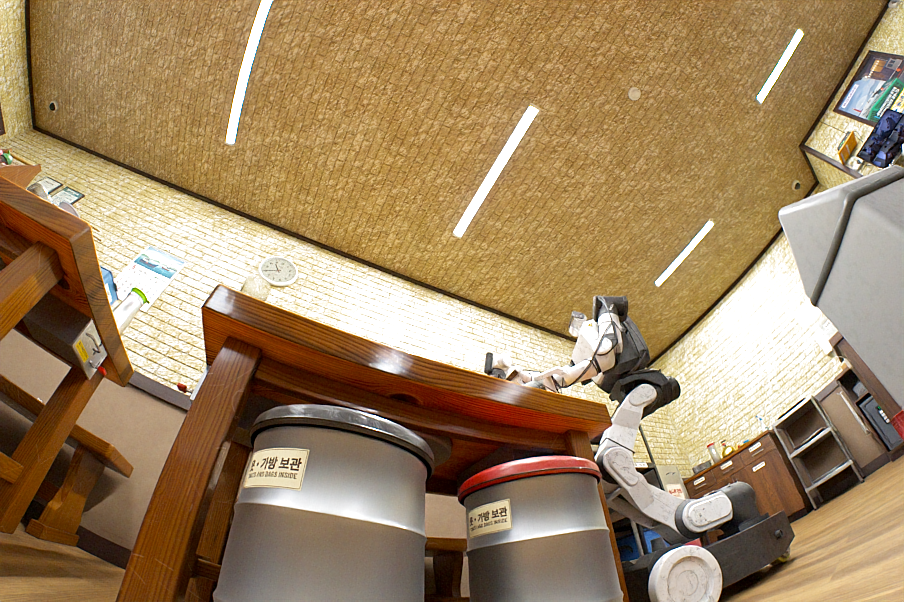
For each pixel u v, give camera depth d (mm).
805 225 598
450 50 1882
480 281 3046
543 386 1155
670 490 1895
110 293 750
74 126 1777
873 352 402
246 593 231
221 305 620
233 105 1950
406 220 2649
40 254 439
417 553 368
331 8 1661
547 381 1174
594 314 1353
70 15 1189
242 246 2280
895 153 1092
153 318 1496
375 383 742
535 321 3387
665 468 2065
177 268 1809
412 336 2494
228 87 1895
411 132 2220
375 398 752
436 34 1814
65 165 1689
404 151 2304
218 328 630
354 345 732
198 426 471
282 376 672
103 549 614
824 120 1830
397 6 1690
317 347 678
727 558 516
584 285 3111
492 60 1925
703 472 2321
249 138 2151
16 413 673
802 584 278
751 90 1877
